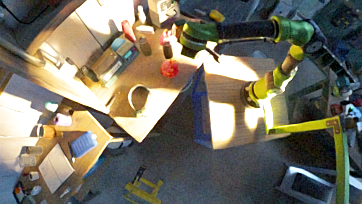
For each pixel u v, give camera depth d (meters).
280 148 1.347
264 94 0.535
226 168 1.320
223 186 1.251
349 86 0.678
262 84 0.554
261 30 0.218
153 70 0.732
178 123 1.500
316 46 0.203
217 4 0.904
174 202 1.208
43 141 0.580
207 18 0.845
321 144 1.102
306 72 1.693
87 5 0.485
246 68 0.758
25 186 0.464
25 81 0.394
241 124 0.654
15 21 0.243
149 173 1.324
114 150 1.404
